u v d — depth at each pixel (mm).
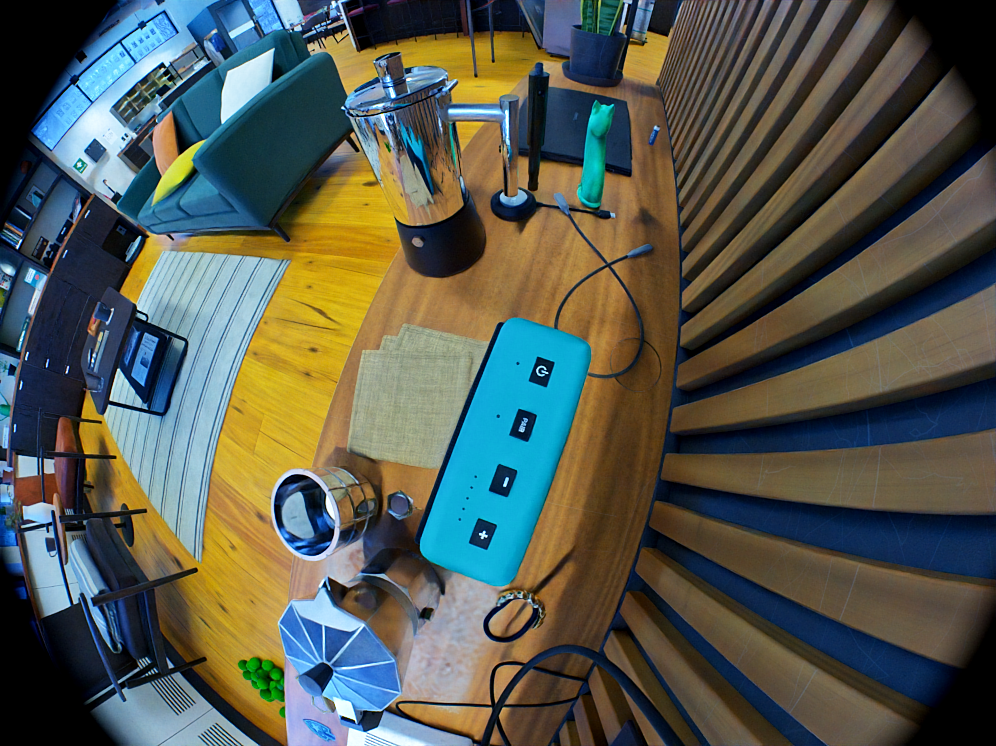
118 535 402
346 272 964
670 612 169
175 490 718
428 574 221
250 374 864
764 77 115
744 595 111
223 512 718
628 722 105
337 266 974
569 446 265
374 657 105
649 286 310
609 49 369
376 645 109
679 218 342
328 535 217
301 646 100
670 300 305
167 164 722
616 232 331
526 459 182
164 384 854
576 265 317
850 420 83
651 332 295
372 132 137
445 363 283
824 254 102
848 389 78
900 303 56
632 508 248
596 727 138
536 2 1201
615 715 126
